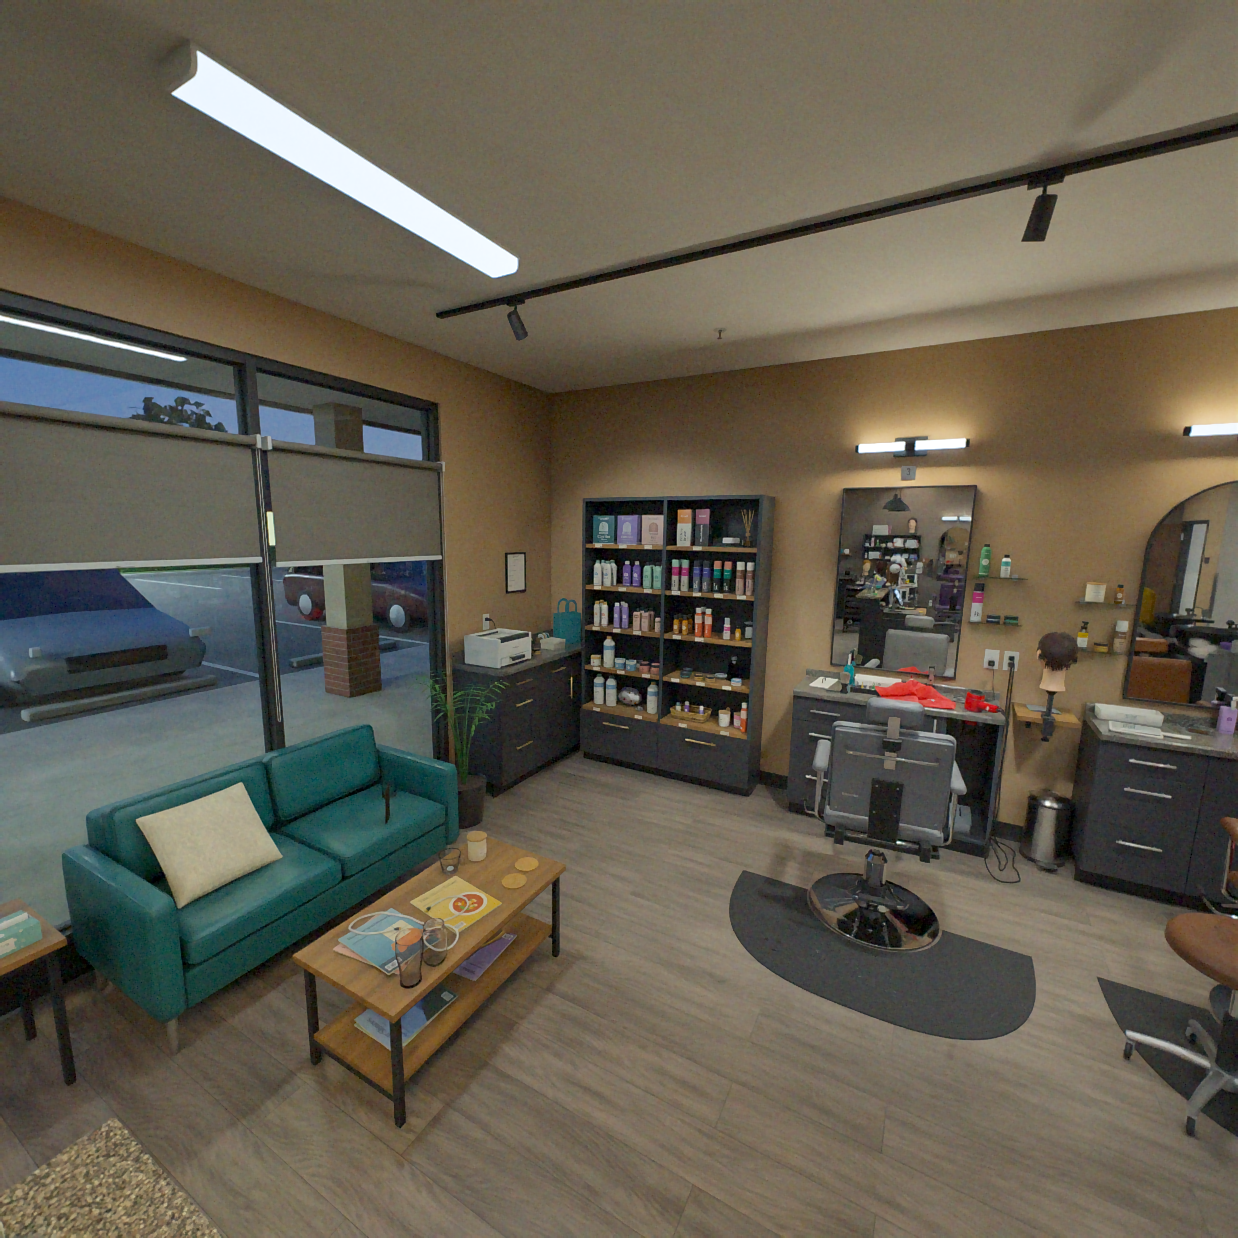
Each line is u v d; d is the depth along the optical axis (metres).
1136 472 3.007
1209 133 1.568
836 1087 1.923
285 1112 1.818
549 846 3.365
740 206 1.964
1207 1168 1.690
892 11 1.224
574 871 3.122
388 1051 1.893
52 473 2.133
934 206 1.949
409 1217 1.545
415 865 2.860
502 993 2.295
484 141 1.651
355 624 6.273
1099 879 3.045
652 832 3.536
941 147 1.652
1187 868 2.805
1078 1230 1.535
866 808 2.525
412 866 2.842
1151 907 2.879
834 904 2.829
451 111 1.534
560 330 3.207
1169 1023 2.186
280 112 1.501
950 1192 1.620
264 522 2.780
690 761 4.143
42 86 1.464
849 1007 2.242
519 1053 2.033
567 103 1.500
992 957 2.515
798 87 1.436
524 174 1.802
